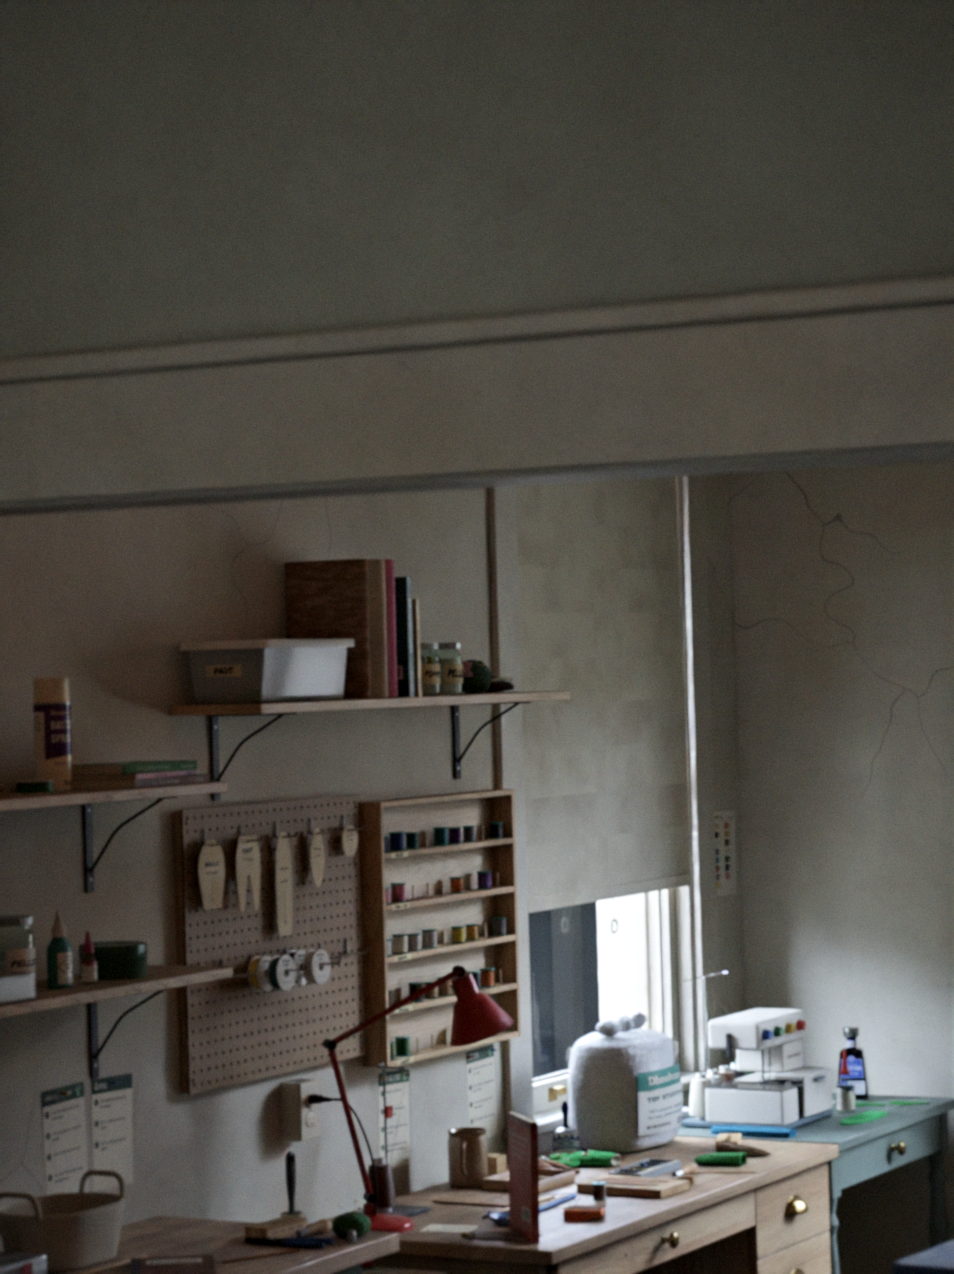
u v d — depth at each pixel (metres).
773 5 2.836
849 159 2.801
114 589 5.959
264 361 3.075
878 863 8.169
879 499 8.165
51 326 3.222
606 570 7.732
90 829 5.862
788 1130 7.409
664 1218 6.480
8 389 3.222
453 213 2.995
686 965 8.089
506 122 2.968
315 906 6.491
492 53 2.974
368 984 6.672
